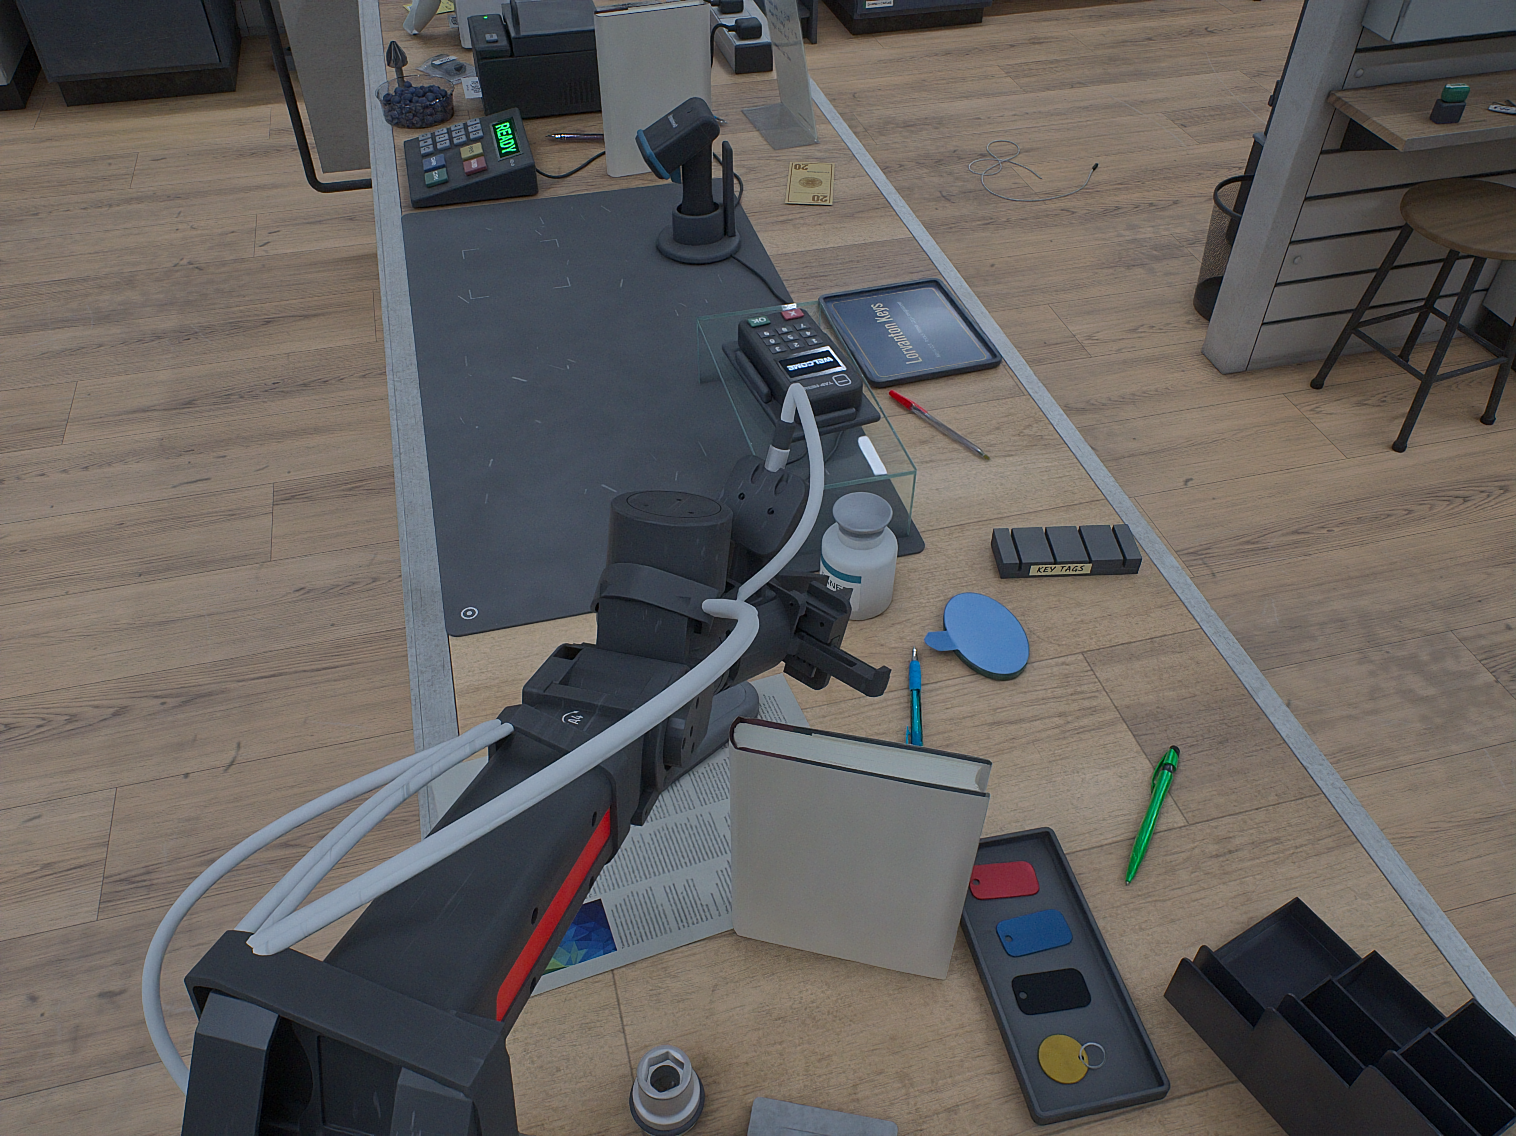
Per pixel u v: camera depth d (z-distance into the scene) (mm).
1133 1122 751
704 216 1493
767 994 811
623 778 489
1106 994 808
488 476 1204
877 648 1040
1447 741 2008
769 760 688
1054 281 3082
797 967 825
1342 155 2449
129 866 1822
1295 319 2736
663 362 1352
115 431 2605
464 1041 337
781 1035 790
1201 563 2319
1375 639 2176
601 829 482
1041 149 3644
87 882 1802
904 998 809
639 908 856
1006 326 2927
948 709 991
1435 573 2302
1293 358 2804
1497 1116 683
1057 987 809
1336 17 2243
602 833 485
